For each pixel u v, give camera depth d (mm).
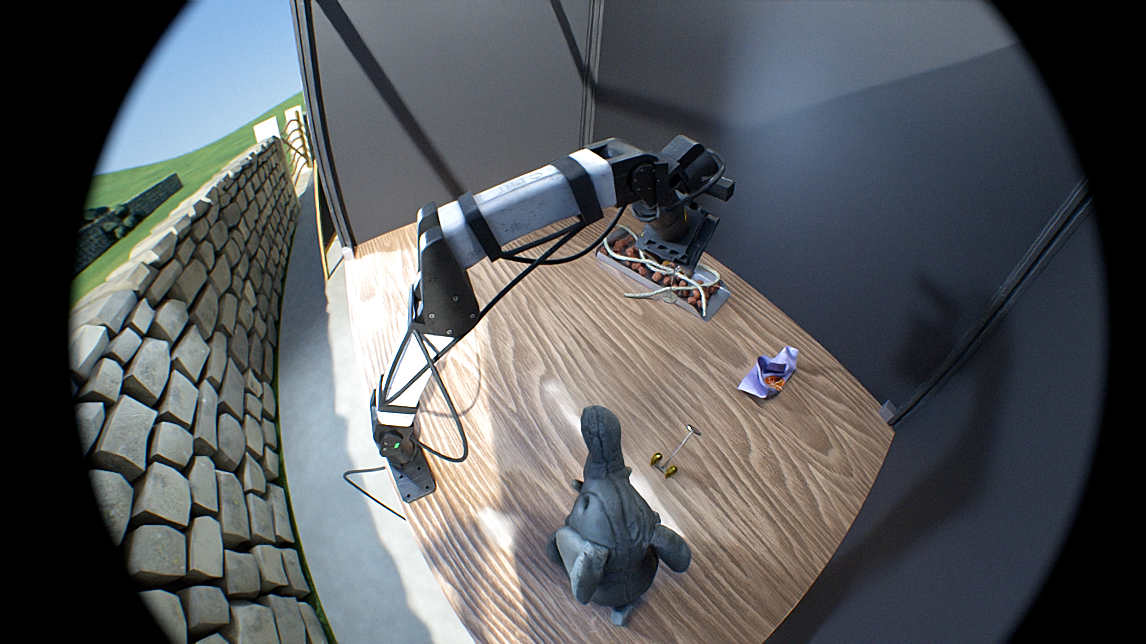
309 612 626
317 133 644
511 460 572
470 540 462
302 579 728
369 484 1138
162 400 448
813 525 485
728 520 509
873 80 386
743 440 622
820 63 465
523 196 318
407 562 949
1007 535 104
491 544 463
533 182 324
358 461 1197
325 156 705
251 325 1266
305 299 1860
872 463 566
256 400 1082
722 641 350
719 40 634
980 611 82
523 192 317
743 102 701
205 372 745
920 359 545
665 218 402
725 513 518
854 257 643
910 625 135
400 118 820
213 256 924
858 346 710
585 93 1128
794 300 852
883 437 612
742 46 596
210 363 775
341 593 773
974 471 208
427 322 340
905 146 406
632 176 337
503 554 454
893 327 600
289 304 1815
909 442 485
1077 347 109
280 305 1856
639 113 1018
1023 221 232
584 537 330
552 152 1265
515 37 827
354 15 474
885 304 604
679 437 625
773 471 573
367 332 743
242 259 1287
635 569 340
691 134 898
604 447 351
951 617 102
